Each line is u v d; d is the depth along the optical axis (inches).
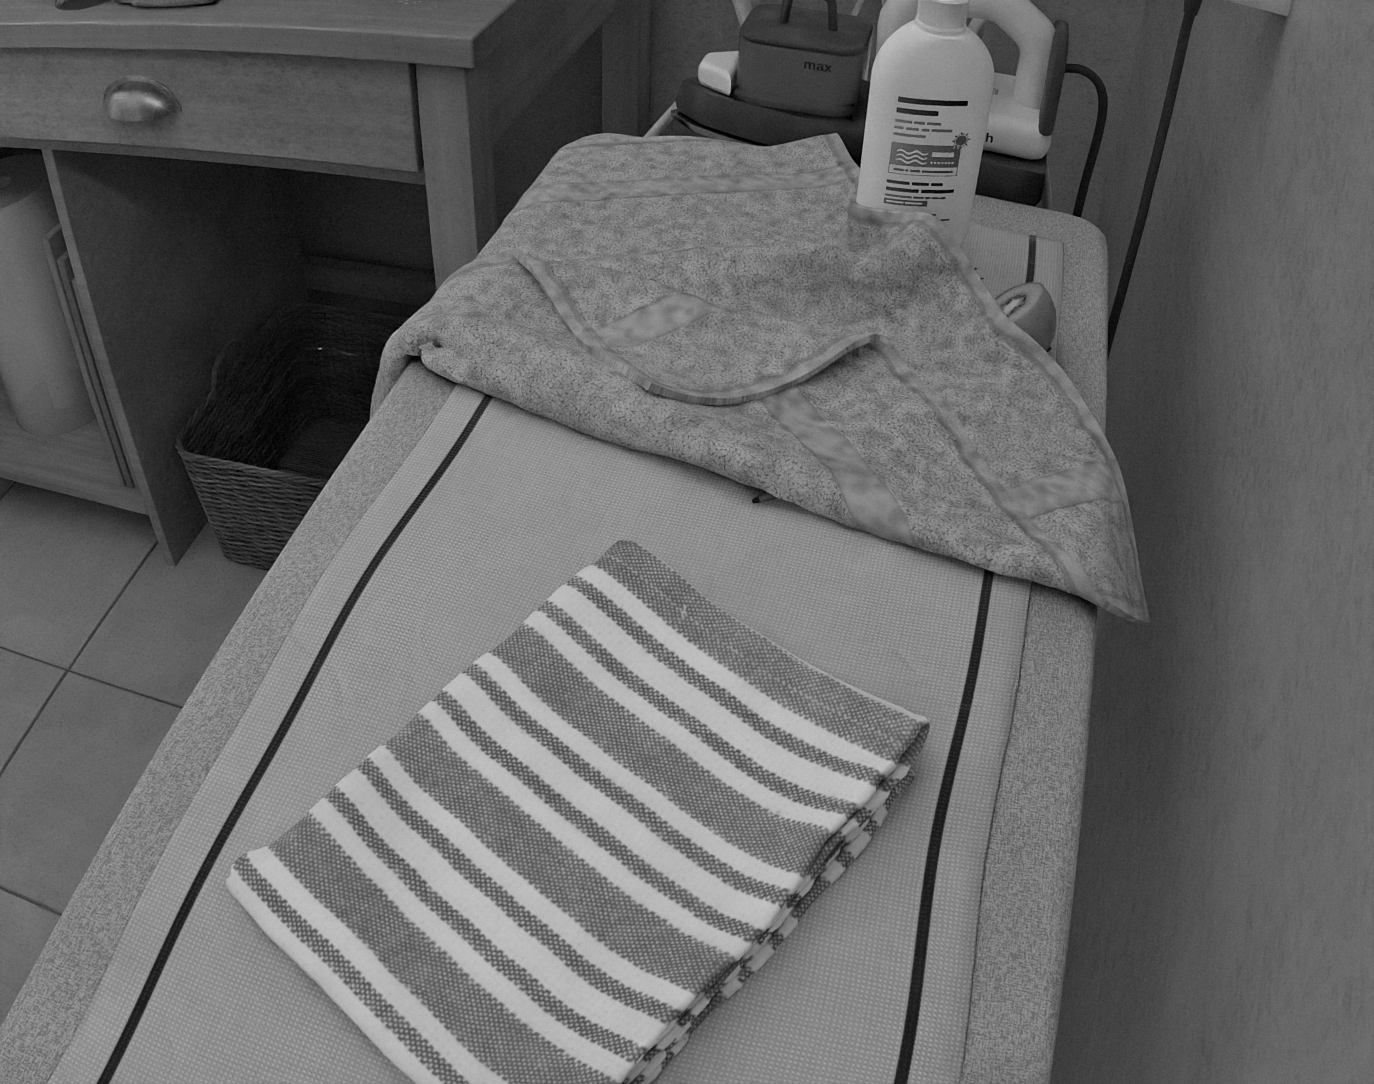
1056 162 61.32
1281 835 17.50
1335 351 19.41
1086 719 21.02
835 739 19.43
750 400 25.72
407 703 20.56
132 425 61.99
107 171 54.44
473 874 17.92
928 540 22.98
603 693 20.35
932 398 25.60
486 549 23.04
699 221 30.81
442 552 22.94
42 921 53.16
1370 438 17.03
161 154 47.53
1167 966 21.86
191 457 63.07
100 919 17.39
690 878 18.00
